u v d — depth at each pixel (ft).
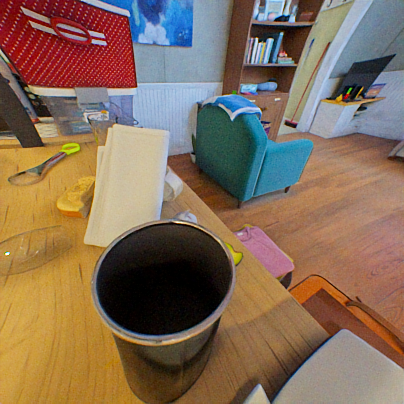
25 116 2.181
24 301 1.019
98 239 1.222
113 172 1.205
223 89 8.228
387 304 4.178
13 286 1.075
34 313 0.979
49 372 0.846
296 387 0.708
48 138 2.568
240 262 1.239
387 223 6.051
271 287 1.121
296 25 7.292
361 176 8.300
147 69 6.740
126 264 0.794
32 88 2.271
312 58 11.824
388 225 5.984
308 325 0.986
